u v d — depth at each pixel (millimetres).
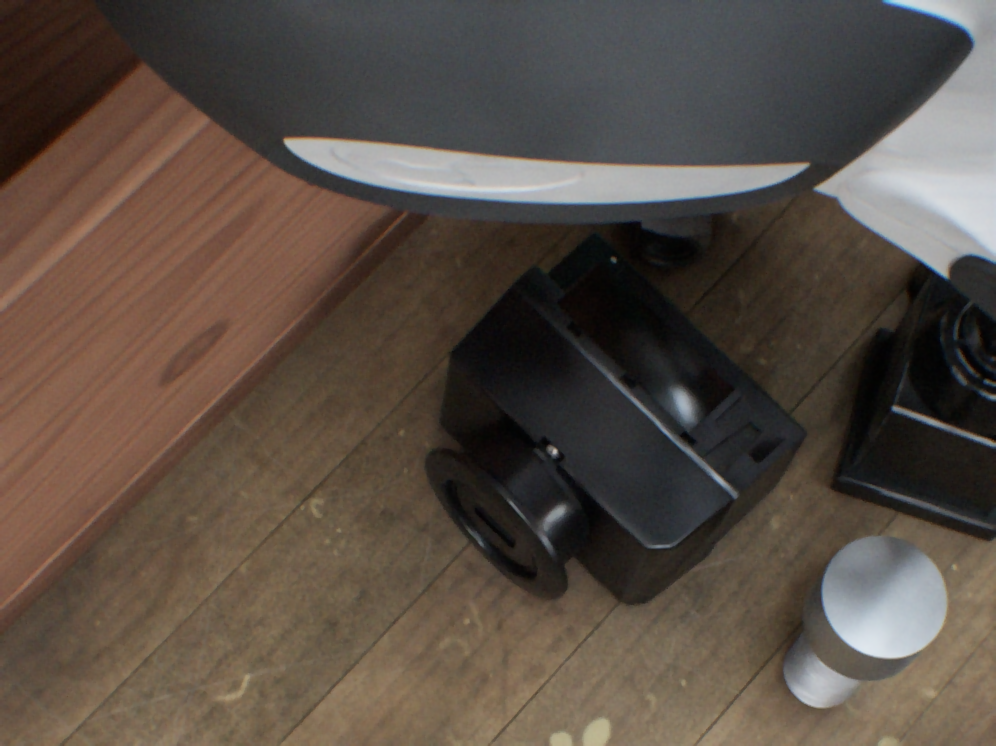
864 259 641
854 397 628
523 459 563
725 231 638
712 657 600
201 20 276
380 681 587
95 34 612
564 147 279
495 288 624
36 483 521
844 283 638
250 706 581
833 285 637
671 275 632
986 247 384
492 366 565
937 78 289
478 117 275
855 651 538
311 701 584
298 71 275
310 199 537
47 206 444
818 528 615
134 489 583
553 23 267
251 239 523
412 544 599
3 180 596
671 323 584
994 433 571
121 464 560
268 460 602
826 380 628
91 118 451
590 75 273
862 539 545
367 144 296
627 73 273
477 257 627
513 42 268
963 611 613
